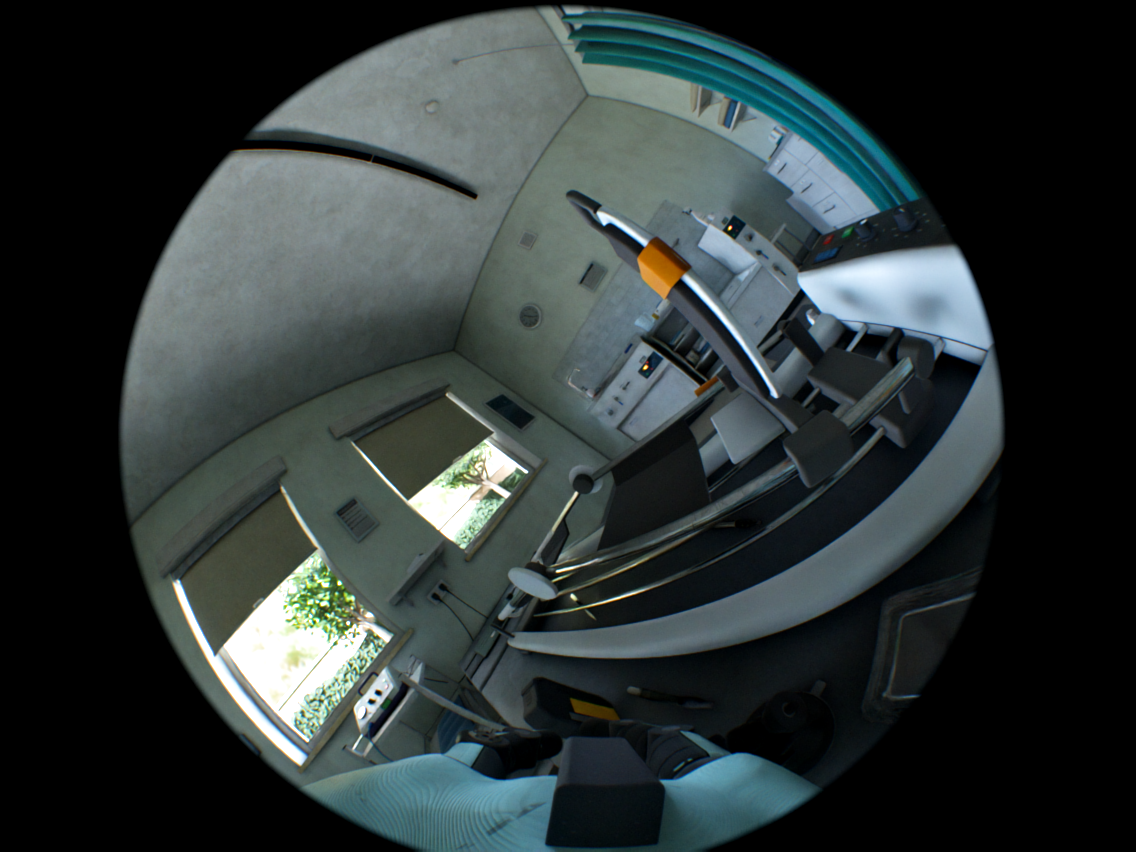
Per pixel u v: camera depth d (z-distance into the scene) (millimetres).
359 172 494
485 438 2377
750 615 111
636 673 192
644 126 878
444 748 299
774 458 244
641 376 1930
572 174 1486
